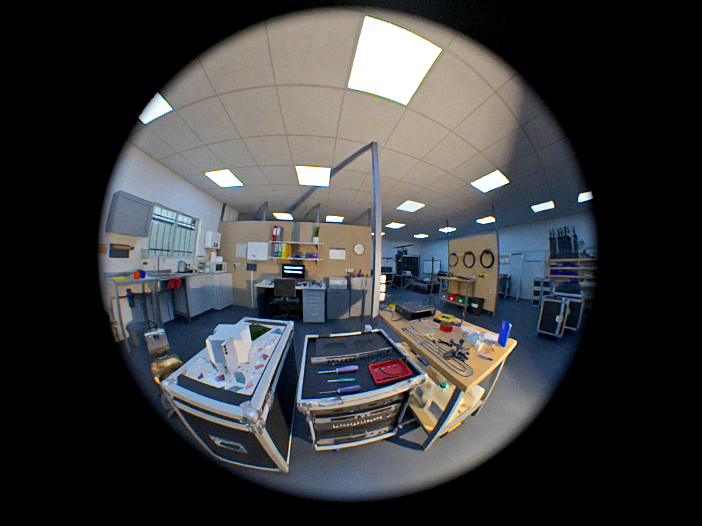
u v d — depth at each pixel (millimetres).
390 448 348
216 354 356
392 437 428
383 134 1157
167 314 1084
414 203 2910
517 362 651
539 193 1082
